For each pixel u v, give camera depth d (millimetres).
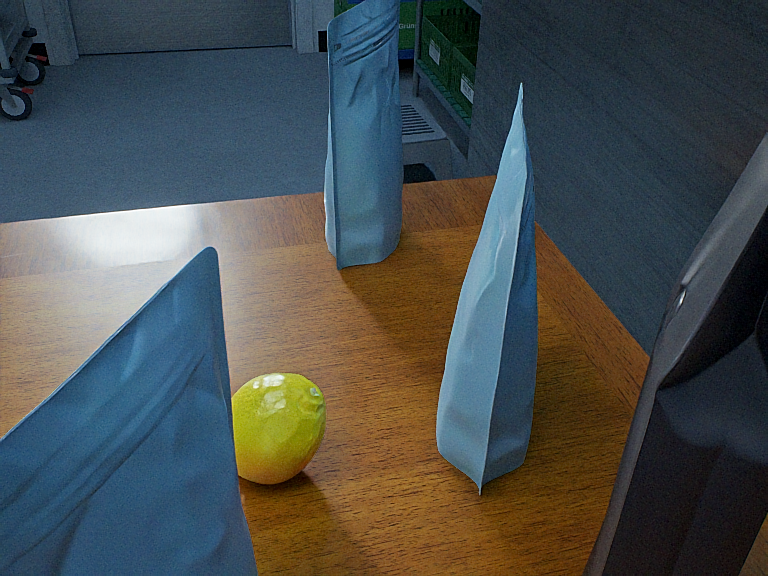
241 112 2979
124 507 251
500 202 391
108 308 628
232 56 3537
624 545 299
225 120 2910
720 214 297
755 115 655
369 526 454
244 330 607
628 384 567
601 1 884
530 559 438
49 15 3258
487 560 437
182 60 3475
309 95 3147
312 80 3296
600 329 622
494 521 459
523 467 495
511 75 1167
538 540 449
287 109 3016
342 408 537
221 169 2562
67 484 228
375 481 483
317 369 571
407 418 530
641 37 812
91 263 686
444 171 2325
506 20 1163
